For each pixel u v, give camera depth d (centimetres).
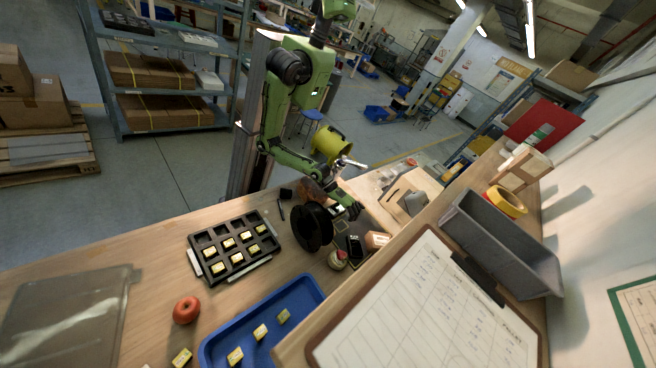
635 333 26.0
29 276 53.4
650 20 276.3
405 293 28.9
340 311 24.1
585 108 170.5
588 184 65.6
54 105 145.6
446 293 31.7
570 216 58.6
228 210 87.6
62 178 143.0
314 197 101.3
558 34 620.2
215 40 197.1
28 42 223.1
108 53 163.3
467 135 705.1
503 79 722.6
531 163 63.5
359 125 409.1
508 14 413.6
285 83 72.7
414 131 515.2
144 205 151.6
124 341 51.8
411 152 413.3
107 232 131.7
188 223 77.7
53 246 117.6
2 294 49.8
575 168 83.9
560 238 53.8
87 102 197.1
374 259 31.5
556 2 371.7
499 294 35.2
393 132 454.0
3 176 130.1
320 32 77.5
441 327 27.3
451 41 453.3
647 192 44.2
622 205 46.6
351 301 25.4
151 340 53.7
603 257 39.1
